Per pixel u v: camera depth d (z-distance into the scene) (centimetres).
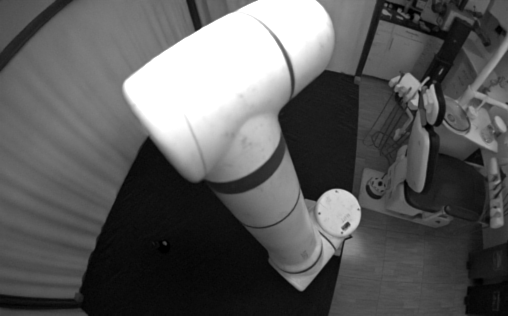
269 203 28.4
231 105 18.0
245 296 75.1
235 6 117.3
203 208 94.9
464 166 122.5
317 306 71.5
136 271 79.3
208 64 16.8
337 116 117.7
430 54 199.1
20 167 44.1
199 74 16.4
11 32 47.0
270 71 19.6
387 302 134.8
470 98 111.5
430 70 175.2
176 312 70.9
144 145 114.3
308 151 107.4
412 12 198.6
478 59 162.8
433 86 76.9
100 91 76.9
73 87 62.8
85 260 77.9
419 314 123.8
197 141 16.9
